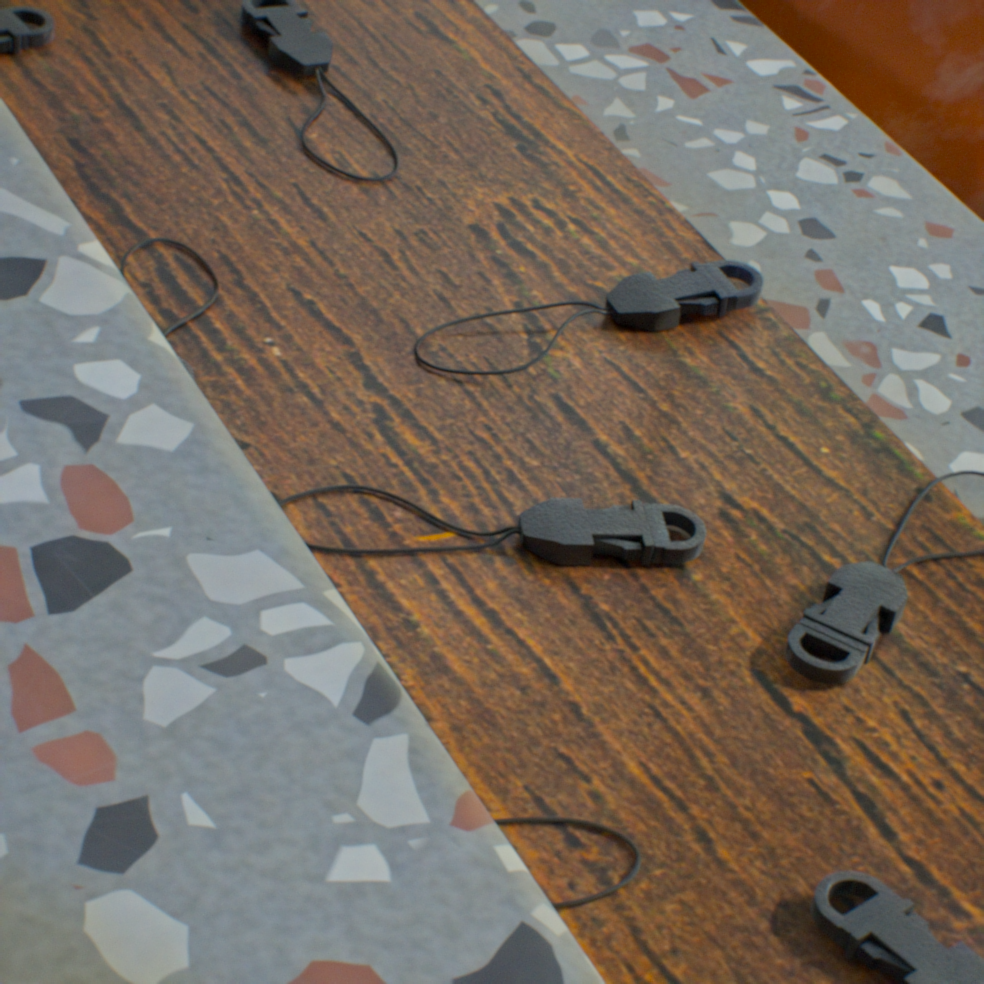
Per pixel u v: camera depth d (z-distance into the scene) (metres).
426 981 0.284
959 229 0.706
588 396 0.618
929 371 0.650
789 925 0.493
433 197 0.678
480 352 0.626
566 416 0.611
